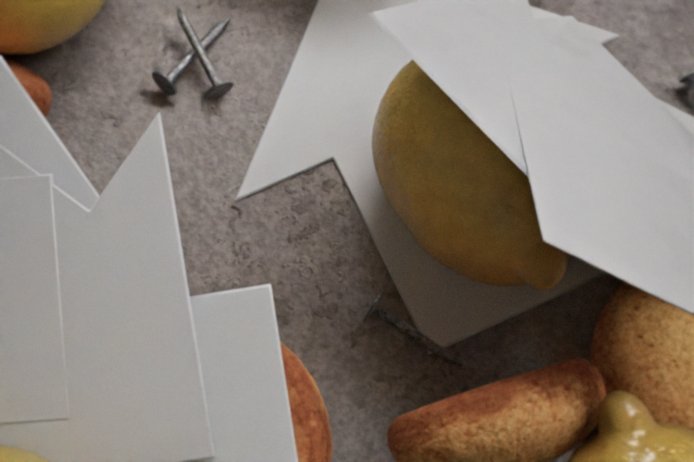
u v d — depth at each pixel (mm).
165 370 417
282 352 426
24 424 422
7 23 447
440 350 454
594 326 461
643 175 417
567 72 442
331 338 459
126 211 418
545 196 374
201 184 475
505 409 393
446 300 462
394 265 465
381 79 485
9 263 421
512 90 410
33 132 426
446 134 416
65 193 420
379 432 450
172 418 417
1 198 422
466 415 396
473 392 398
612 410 393
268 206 473
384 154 433
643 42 492
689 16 495
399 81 435
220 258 467
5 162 422
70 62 489
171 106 484
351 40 490
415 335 454
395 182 431
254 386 418
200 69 488
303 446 420
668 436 394
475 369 456
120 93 485
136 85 486
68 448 421
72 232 420
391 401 453
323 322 461
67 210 420
